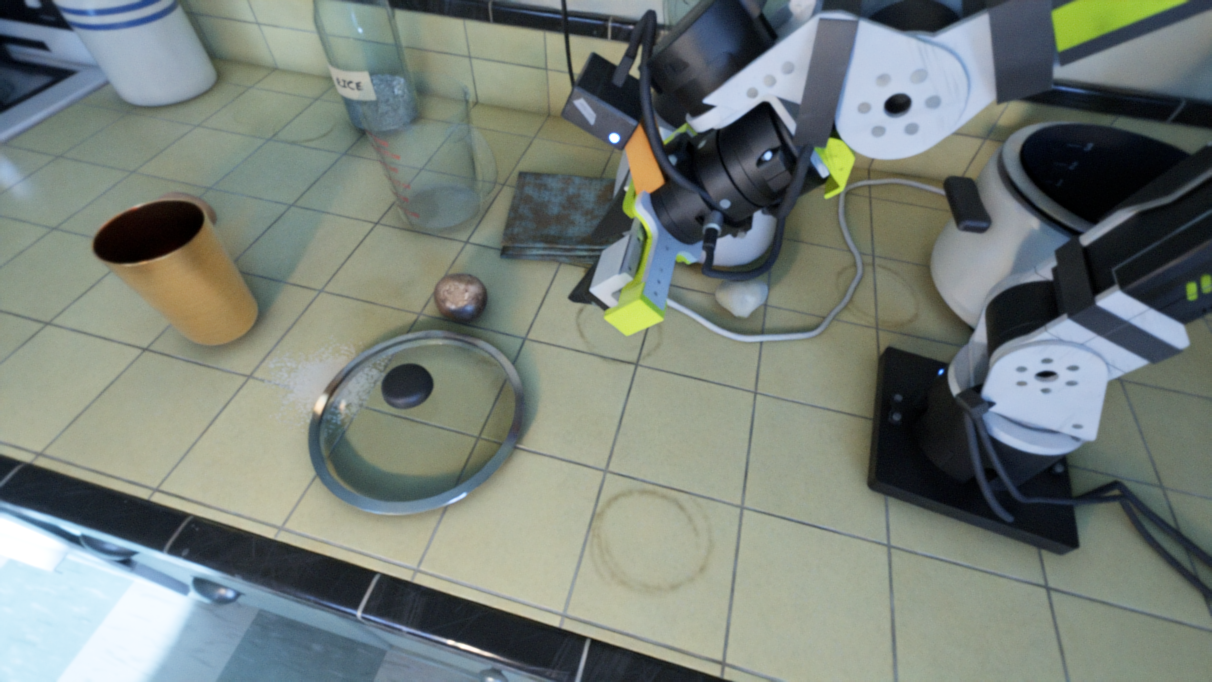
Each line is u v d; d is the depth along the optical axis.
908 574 0.386
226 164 0.665
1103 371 0.314
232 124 0.720
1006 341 0.335
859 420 0.464
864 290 0.560
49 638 1.138
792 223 0.624
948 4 0.262
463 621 0.359
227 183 0.642
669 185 0.343
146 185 0.636
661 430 0.453
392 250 0.579
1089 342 0.309
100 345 0.492
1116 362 0.312
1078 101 0.576
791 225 0.622
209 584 0.890
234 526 0.396
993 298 0.367
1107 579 0.388
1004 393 0.352
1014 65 0.221
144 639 1.142
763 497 0.419
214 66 0.816
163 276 0.411
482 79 0.744
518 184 0.631
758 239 0.542
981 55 0.228
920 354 0.510
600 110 0.306
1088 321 0.298
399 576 0.377
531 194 0.625
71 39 0.772
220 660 1.122
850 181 0.678
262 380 0.473
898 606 0.373
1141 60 0.550
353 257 0.570
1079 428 0.352
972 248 0.488
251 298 0.495
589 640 0.355
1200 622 0.372
